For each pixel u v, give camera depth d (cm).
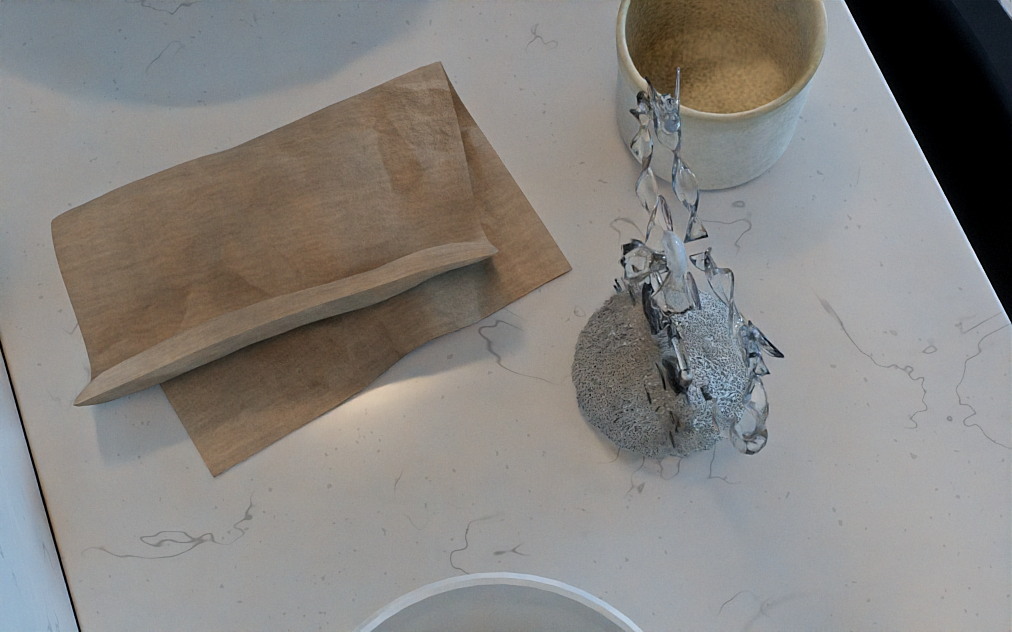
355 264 65.6
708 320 62.7
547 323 65.9
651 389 61.2
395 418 64.8
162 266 66.0
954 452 63.5
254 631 62.0
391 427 64.6
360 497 63.7
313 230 65.4
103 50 71.1
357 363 65.2
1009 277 81.1
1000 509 62.7
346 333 65.6
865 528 62.6
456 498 63.5
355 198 65.8
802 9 62.6
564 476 63.7
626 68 61.4
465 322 65.5
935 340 65.1
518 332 65.8
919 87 84.4
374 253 65.8
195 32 71.2
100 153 69.3
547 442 64.2
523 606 56.5
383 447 64.4
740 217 67.3
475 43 70.5
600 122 69.0
